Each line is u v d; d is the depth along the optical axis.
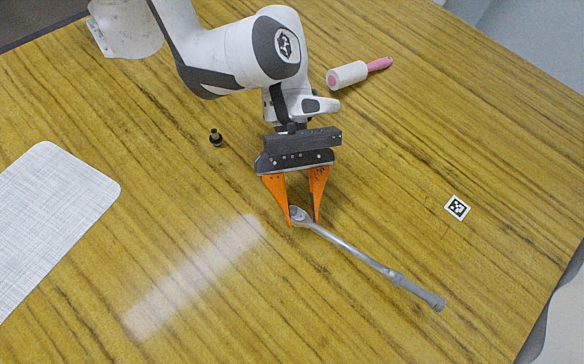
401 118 0.810
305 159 0.558
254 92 0.809
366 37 0.934
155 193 0.668
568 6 1.535
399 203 0.704
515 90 0.887
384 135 0.782
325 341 0.571
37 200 0.640
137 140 0.721
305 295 0.602
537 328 0.831
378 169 0.738
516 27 1.745
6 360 0.521
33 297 0.564
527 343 0.817
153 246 0.620
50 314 0.555
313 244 0.647
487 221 0.701
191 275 0.602
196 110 0.770
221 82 0.460
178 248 0.622
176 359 0.540
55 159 0.682
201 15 0.919
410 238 0.670
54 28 0.855
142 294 0.581
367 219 0.681
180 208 0.658
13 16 1.937
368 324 0.589
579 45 1.594
